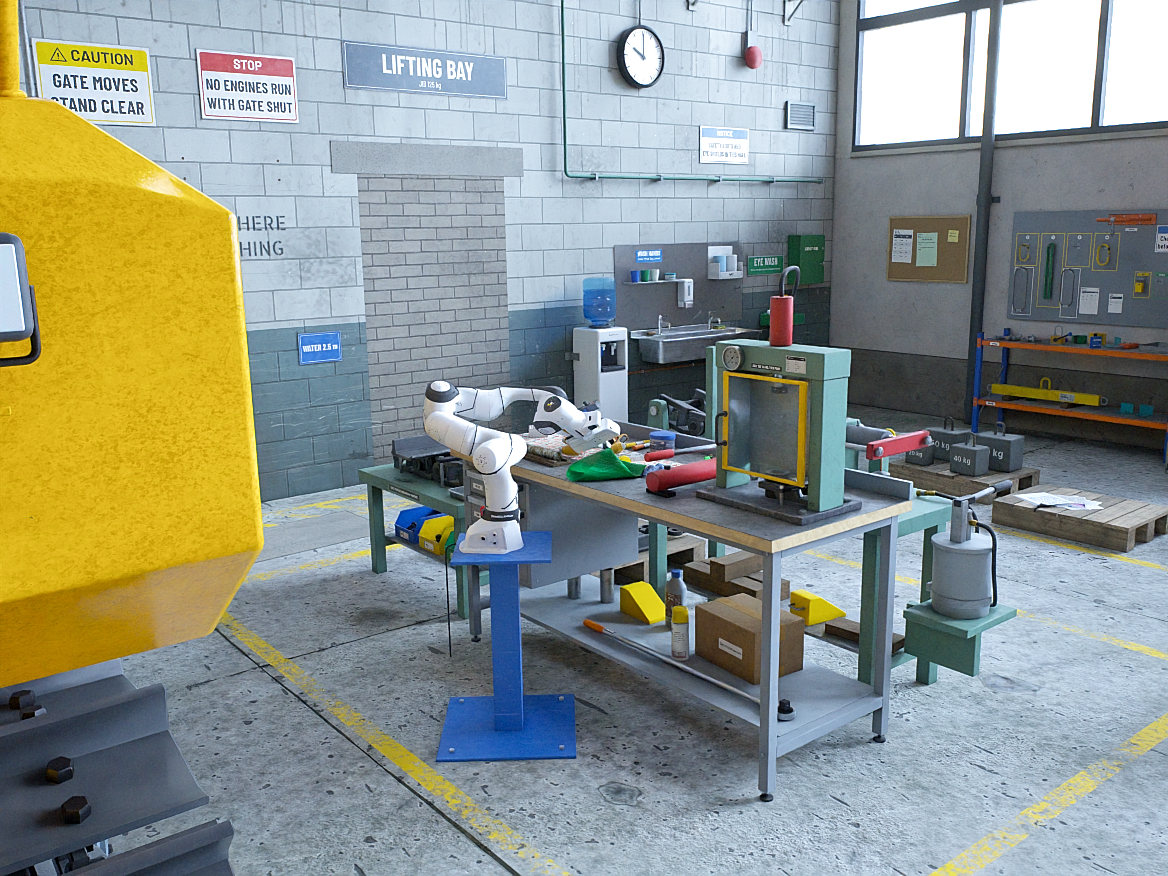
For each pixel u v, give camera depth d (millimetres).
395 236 7295
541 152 7955
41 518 925
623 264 8630
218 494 1022
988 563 3619
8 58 931
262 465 6944
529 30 7721
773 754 3267
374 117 7060
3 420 894
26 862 1269
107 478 955
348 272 7116
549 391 3797
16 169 881
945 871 2928
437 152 7395
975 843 3057
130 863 1258
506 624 3668
